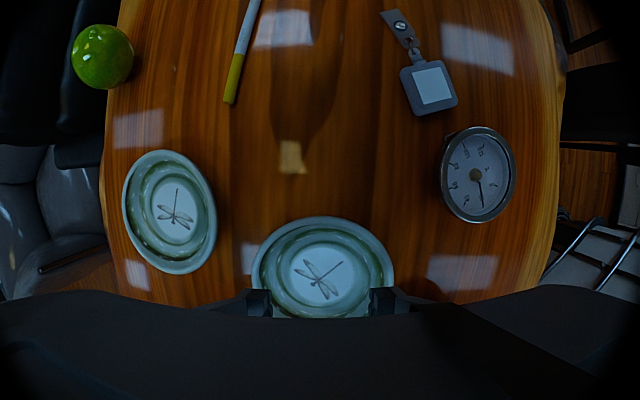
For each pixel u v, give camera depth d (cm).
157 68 14.0
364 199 14.2
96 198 55.2
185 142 14.8
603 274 35.0
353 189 14.2
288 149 14.1
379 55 12.4
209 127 14.4
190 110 14.3
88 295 5.1
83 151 24.5
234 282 16.3
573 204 76.4
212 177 15.0
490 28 10.8
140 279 17.7
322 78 13.1
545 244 13.1
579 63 60.8
